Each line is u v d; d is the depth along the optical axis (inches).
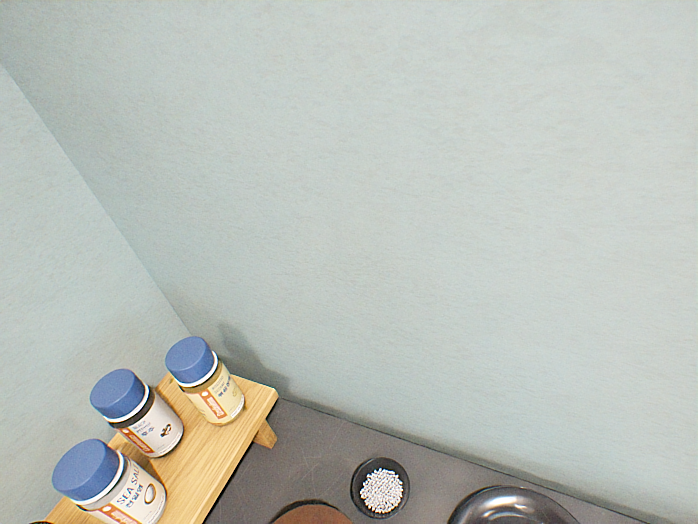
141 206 20.00
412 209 13.49
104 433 23.57
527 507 19.70
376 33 10.26
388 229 14.50
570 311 13.65
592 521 19.32
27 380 19.57
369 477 22.08
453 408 20.85
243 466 24.11
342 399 25.47
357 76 11.21
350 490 22.13
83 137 18.14
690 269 11.05
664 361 13.47
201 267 21.60
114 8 12.93
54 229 19.62
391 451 23.29
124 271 23.18
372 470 22.16
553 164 10.65
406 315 17.33
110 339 23.03
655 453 16.79
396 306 17.20
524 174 11.15
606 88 9.08
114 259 22.54
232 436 21.52
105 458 16.22
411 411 22.88
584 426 17.49
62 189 19.68
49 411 20.68
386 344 19.40
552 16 8.61
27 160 18.25
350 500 21.77
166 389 24.49
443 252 14.18
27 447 20.04
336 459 23.49
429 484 21.68
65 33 14.47
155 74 14.05
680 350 12.92
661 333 12.78
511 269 13.48
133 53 13.83
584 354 14.70
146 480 18.25
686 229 10.40
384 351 19.88
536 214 11.80
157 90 14.51
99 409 18.12
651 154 9.59
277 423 25.78
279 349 24.35
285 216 16.24
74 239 20.50
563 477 21.03
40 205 18.95
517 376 17.06
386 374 21.27
